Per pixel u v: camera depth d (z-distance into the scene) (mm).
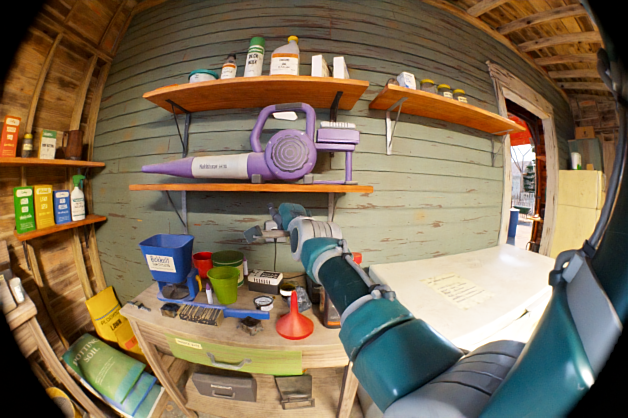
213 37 836
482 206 1027
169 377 474
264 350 445
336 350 483
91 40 453
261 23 853
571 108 1123
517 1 476
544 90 1079
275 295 710
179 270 545
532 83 1056
